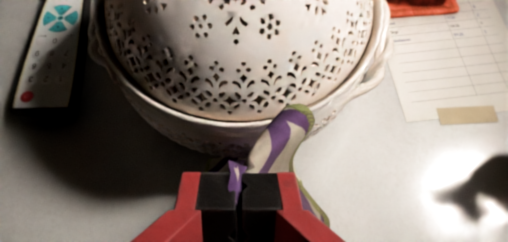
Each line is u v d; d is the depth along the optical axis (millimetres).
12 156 375
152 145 379
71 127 387
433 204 355
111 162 372
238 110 246
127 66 261
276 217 89
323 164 371
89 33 309
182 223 84
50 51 398
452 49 424
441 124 387
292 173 102
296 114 130
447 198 358
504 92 402
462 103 397
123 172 368
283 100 245
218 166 364
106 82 409
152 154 376
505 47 425
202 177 99
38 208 354
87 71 414
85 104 398
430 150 377
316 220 85
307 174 367
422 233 345
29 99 375
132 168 370
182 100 248
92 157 375
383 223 348
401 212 352
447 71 413
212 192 94
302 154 375
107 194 360
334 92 259
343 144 380
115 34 259
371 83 288
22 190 361
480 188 361
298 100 251
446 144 379
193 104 248
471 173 367
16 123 389
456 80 408
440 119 390
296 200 92
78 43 403
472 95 401
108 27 269
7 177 366
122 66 274
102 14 289
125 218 351
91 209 354
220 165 364
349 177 366
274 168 126
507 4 450
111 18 260
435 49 424
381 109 395
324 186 362
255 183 98
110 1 259
